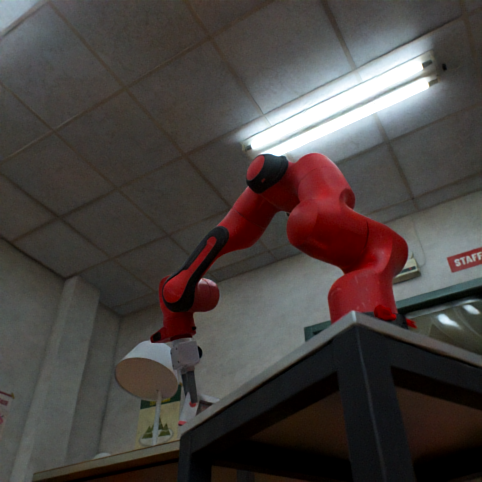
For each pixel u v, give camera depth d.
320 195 0.924
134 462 1.120
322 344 0.500
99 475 1.200
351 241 0.850
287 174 1.116
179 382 3.912
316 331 3.487
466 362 0.531
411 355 0.486
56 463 3.414
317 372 0.493
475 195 3.440
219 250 1.220
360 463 0.401
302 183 1.033
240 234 1.236
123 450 3.821
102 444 3.974
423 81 2.737
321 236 0.834
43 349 3.838
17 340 3.657
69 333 3.936
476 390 0.510
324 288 3.678
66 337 3.894
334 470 0.793
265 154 1.143
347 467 0.810
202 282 1.289
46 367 3.723
